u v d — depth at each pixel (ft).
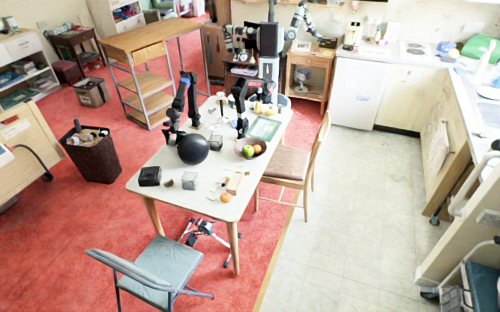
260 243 7.455
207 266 6.997
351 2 10.118
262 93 6.630
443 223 7.805
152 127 11.260
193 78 6.278
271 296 6.426
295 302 6.318
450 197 7.030
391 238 7.485
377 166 9.551
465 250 5.435
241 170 5.975
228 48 10.405
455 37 9.665
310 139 10.710
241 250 7.312
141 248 7.391
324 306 6.242
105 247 7.424
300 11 9.260
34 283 6.726
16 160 7.301
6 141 6.979
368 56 9.222
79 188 9.020
